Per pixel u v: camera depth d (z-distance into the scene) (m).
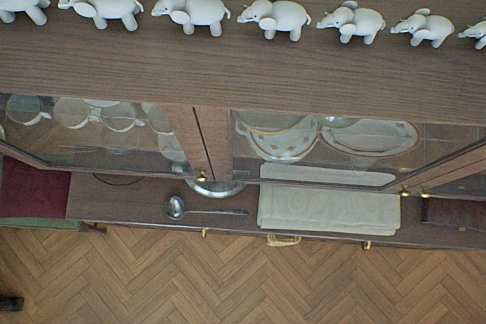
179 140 1.001
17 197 2.146
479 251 2.691
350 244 2.692
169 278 2.652
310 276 2.659
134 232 2.696
